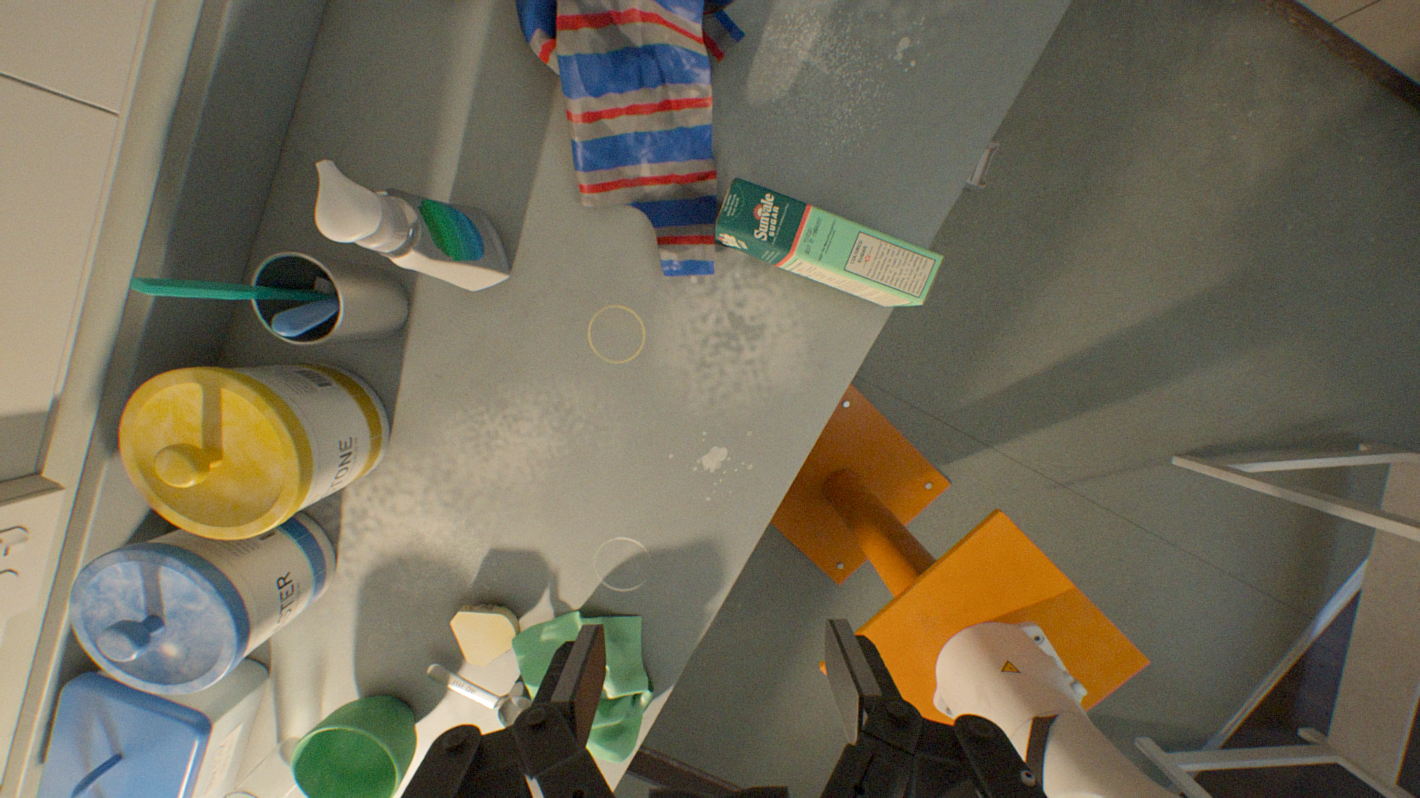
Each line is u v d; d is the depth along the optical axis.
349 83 0.429
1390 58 1.117
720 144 0.438
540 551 0.521
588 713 0.147
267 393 0.369
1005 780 0.106
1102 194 1.282
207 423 0.369
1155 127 1.249
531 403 0.488
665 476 0.504
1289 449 1.426
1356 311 1.344
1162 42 1.209
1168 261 1.317
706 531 0.516
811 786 1.679
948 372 1.381
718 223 0.367
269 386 0.381
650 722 0.566
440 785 0.108
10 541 0.349
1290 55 1.215
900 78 0.427
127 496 0.456
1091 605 0.681
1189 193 1.282
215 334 0.462
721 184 0.445
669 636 0.543
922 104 0.431
